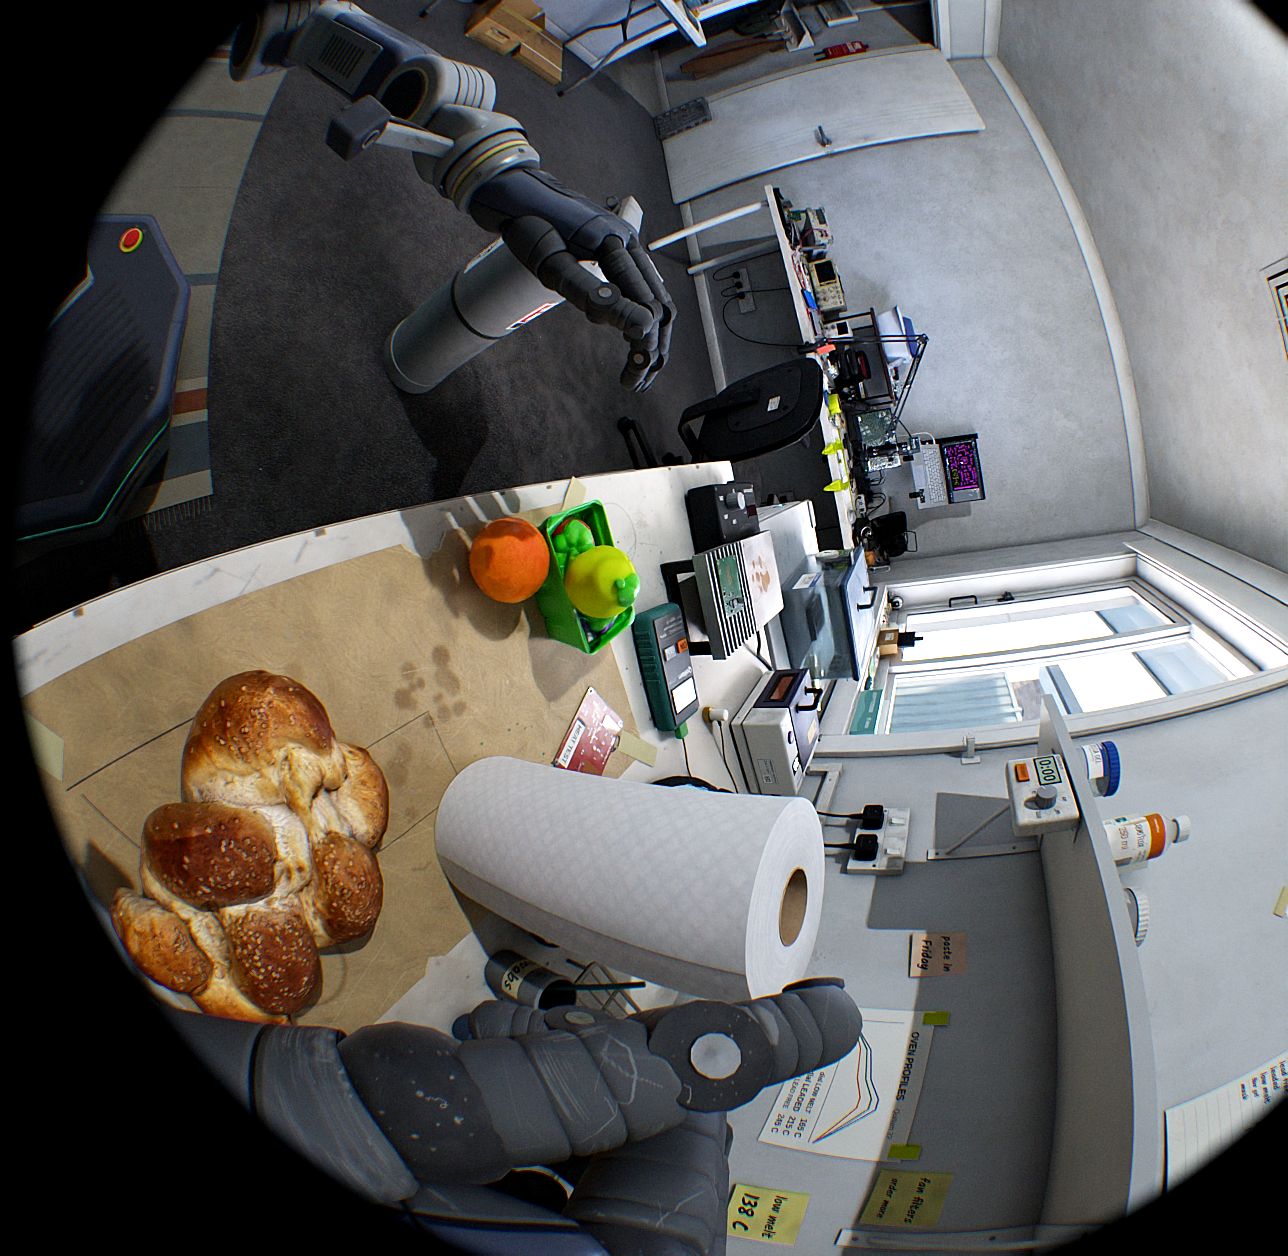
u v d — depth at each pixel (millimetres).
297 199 449
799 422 1264
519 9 717
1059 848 431
